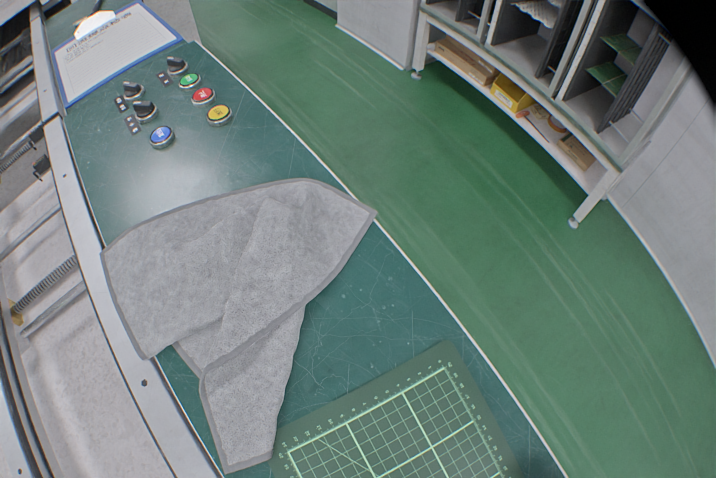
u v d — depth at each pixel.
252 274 0.337
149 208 0.390
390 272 0.352
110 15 0.609
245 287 0.334
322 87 1.663
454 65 1.460
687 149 0.875
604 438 1.092
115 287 0.359
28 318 0.484
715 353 1.104
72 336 0.471
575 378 1.175
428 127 1.553
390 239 0.365
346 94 1.639
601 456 1.072
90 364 0.457
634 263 1.304
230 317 0.325
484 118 1.571
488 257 1.339
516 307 1.273
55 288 0.497
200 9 2.051
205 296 0.346
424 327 0.334
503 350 1.227
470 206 1.412
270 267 0.338
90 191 0.406
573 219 1.362
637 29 0.762
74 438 0.425
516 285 1.299
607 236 1.350
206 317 0.336
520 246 1.349
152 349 0.332
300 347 0.334
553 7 0.978
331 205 0.375
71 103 0.508
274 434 0.302
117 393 0.443
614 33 0.772
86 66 0.545
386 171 1.478
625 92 0.797
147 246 0.364
